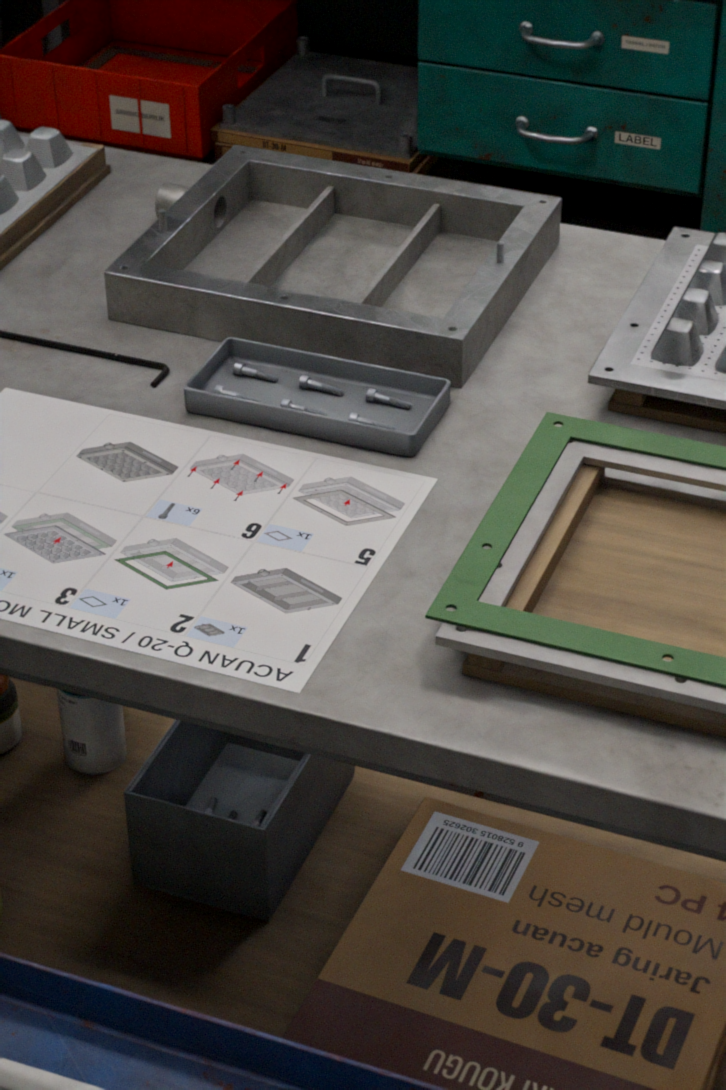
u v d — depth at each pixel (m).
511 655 1.267
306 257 1.755
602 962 1.889
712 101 3.006
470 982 1.870
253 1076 1.138
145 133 3.440
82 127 3.482
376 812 2.129
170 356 1.633
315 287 1.711
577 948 1.903
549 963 1.888
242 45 3.491
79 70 3.420
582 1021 1.832
